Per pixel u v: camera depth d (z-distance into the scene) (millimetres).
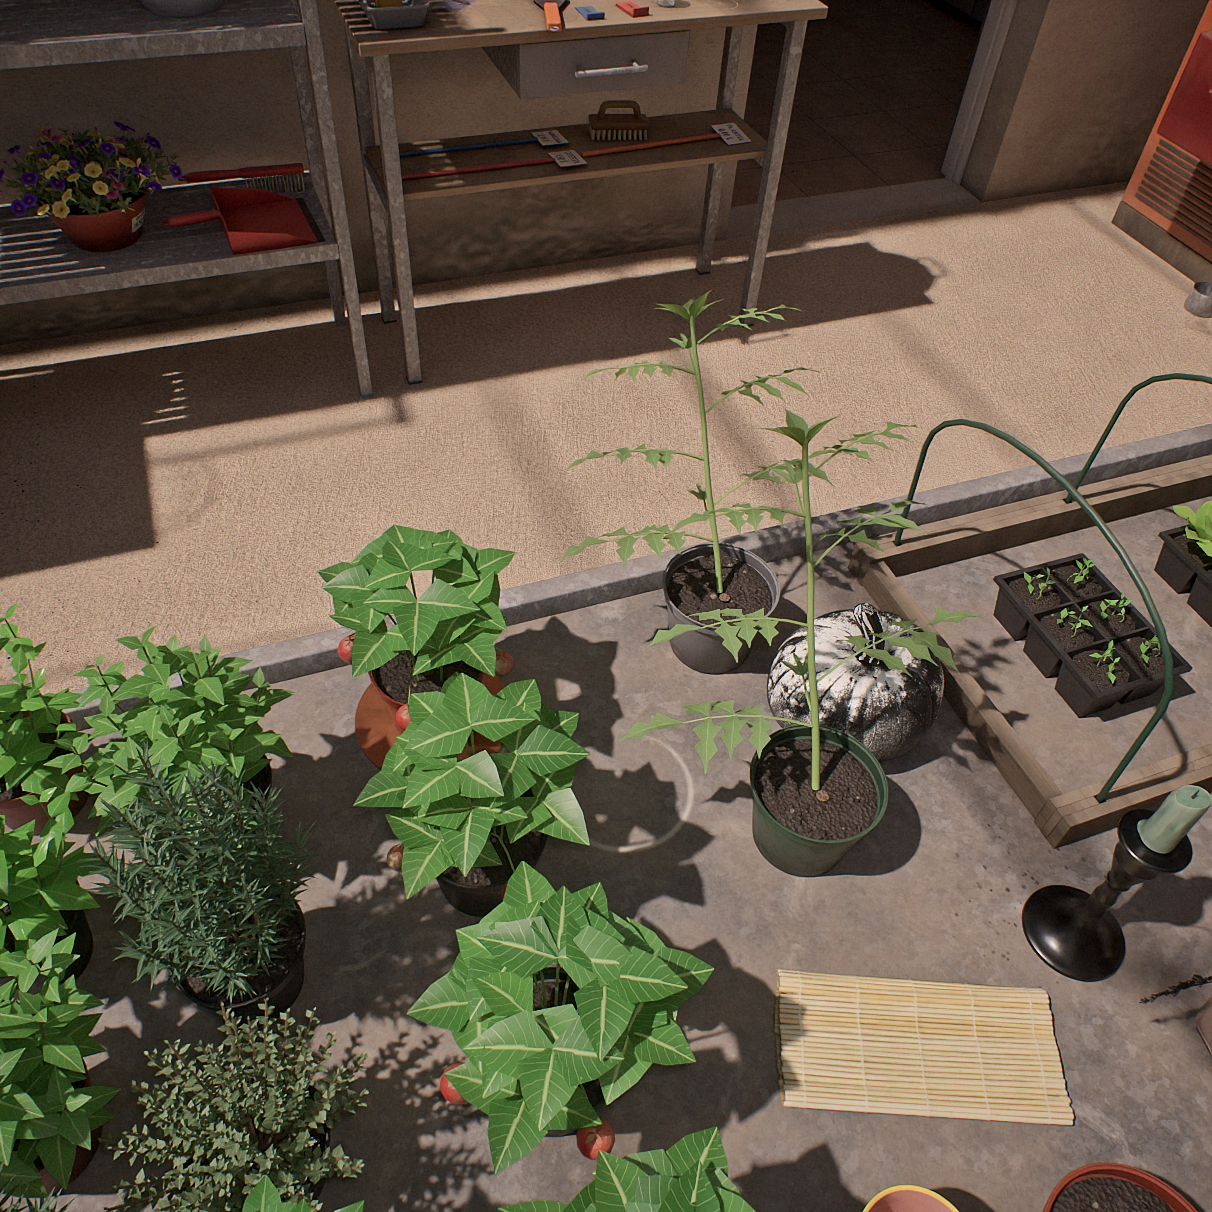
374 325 2876
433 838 810
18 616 2095
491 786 788
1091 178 3680
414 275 3007
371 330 2858
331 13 2443
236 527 2302
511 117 2775
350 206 2792
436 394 2673
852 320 3016
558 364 2791
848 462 2566
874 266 3238
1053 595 1198
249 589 2177
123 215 2213
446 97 2677
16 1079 695
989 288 3181
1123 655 1141
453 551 983
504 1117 674
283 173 2462
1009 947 957
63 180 2118
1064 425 2716
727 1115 846
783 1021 893
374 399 2646
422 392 2676
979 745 1113
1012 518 1301
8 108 2347
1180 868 820
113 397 2598
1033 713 1147
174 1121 677
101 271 2220
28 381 2625
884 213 3486
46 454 2438
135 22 1981
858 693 1021
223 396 2623
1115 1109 864
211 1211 679
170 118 2481
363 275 2949
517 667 1155
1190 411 2788
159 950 738
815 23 4734
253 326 2843
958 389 2804
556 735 829
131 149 2208
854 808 948
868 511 919
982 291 3166
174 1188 705
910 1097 854
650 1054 685
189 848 699
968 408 2747
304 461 2467
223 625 2106
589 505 2410
